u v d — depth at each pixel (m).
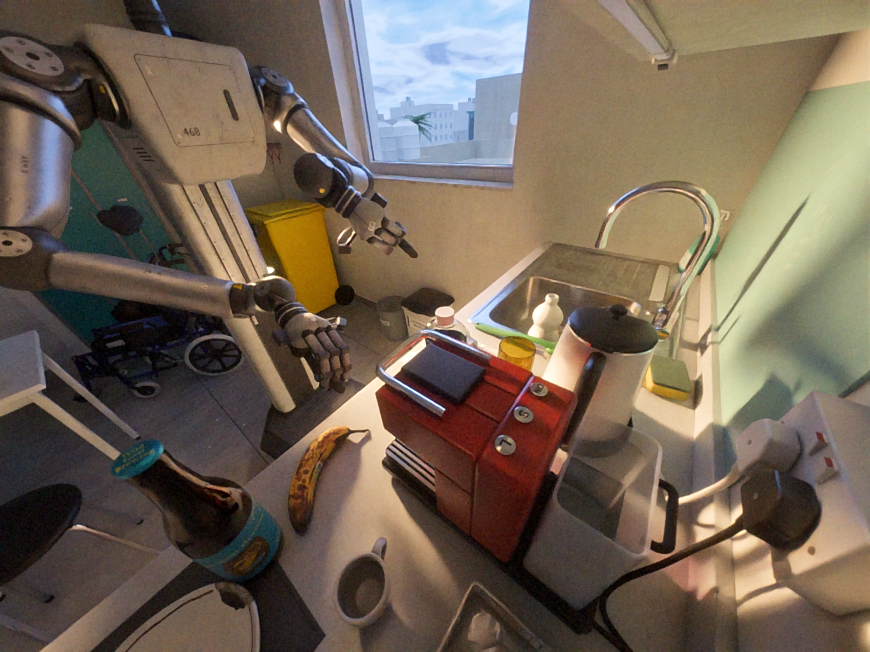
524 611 0.332
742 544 0.313
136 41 0.544
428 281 1.997
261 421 1.652
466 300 1.861
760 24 0.317
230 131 0.713
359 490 0.452
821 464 0.209
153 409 1.766
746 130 0.830
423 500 0.416
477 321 0.814
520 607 0.335
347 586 0.338
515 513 0.257
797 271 0.421
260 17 1.758
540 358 0.681
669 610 0.327
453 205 1.567
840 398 0.245
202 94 0.646
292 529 0.412
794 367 0.340
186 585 0.365
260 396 1.811
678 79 0.862
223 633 0.318
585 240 1.242
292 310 0.530
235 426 1.632
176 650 0.310
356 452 0.506
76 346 2.203
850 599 0.187
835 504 0.193
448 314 0.491
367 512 0.426
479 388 0.323
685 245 1.043
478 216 1.506
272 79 0.781
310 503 0.421
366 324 2.420
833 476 0.202
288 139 2.185
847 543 0.176
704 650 0.276
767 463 0.248
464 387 0.310
